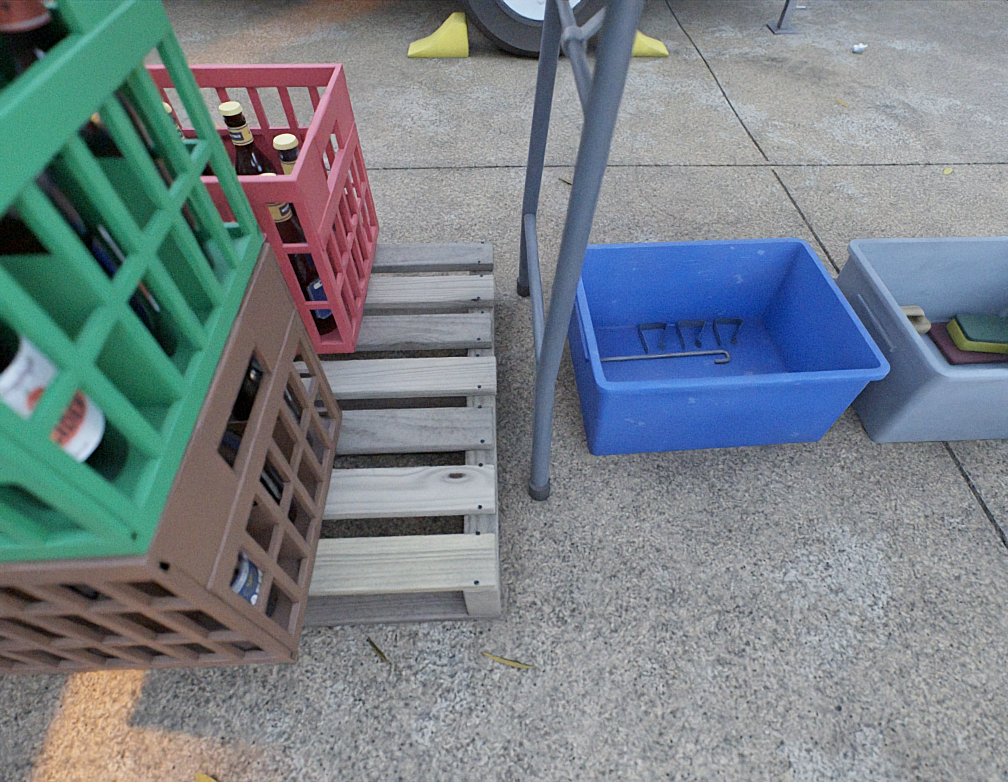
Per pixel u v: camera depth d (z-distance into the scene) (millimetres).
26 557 301
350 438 682
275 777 574
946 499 790
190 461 355
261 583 464
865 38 1917
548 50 674
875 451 839
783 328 938
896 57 1814
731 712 618
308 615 660
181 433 347
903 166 1373
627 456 828
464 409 712
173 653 473
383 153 1377
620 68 366
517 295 1049
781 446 843
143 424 310
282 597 548
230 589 402
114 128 300
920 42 1902
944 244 883
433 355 950
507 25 1659
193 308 415
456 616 663
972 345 945
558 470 811
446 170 1329
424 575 576
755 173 1341
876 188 1307
